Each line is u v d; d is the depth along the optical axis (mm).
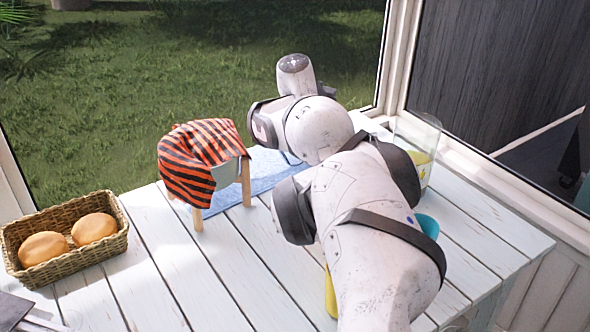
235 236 1071
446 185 1223
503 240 1072
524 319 1524
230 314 904
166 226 1096
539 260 1393
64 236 1061
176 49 3881
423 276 437
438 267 459
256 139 991
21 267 988
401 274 427
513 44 2103
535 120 2658
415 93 1870
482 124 2323
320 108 678
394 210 483
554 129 2823
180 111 2980
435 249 458
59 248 977
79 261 966
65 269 959
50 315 900
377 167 538
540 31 2181
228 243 1053
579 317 1345
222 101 3043
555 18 2198
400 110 1717
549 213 1315
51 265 929
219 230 1086
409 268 432
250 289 952
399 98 1700
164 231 1083
